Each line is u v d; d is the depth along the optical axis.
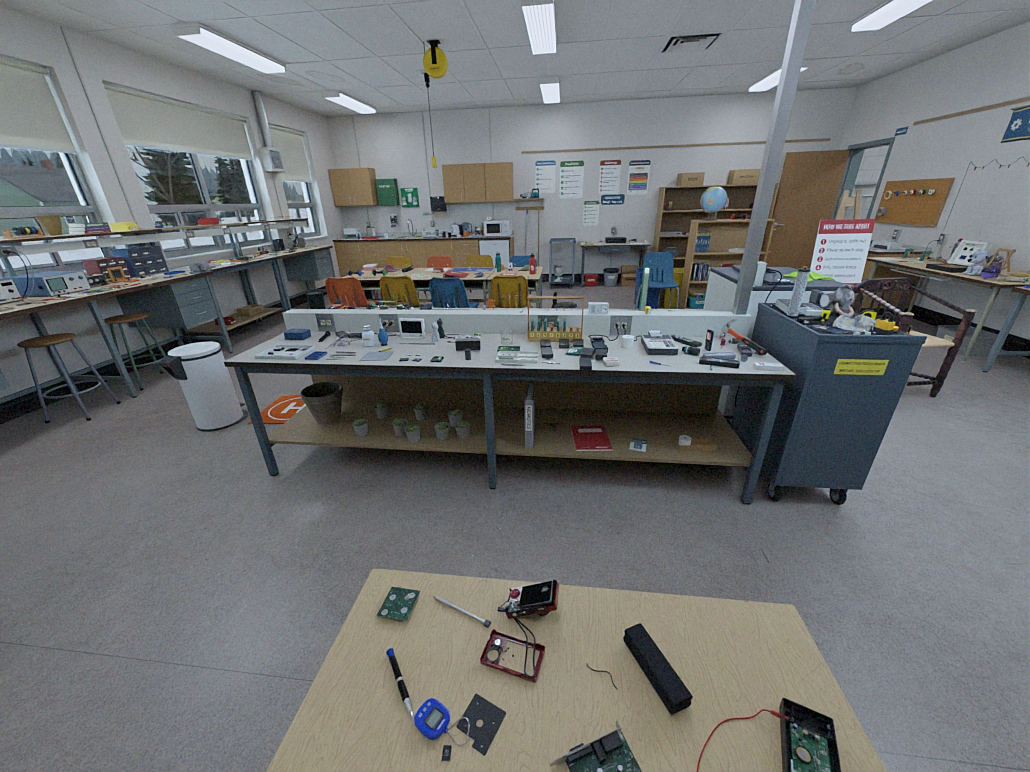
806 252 7.127
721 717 0.657
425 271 5.218
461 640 0.783
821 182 6.679
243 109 5.542
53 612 1.687
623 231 7.628
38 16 3.356
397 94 6.056
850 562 1.813
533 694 0.694
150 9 3.290
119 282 3.756
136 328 4.235
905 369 1.776
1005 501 2.140
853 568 1.784
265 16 3.455
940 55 4.951
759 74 5.544
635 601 0.849
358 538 2.018
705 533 1.990
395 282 4.365
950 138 4.789
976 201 4.464
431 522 2.106
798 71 1.816
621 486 2.330
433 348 2.264
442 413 2.678
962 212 4.618
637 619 0.813
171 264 4.592
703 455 2.171
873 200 5.944
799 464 2.027
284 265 6.436
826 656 1.449
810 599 1.654
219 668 1.465
